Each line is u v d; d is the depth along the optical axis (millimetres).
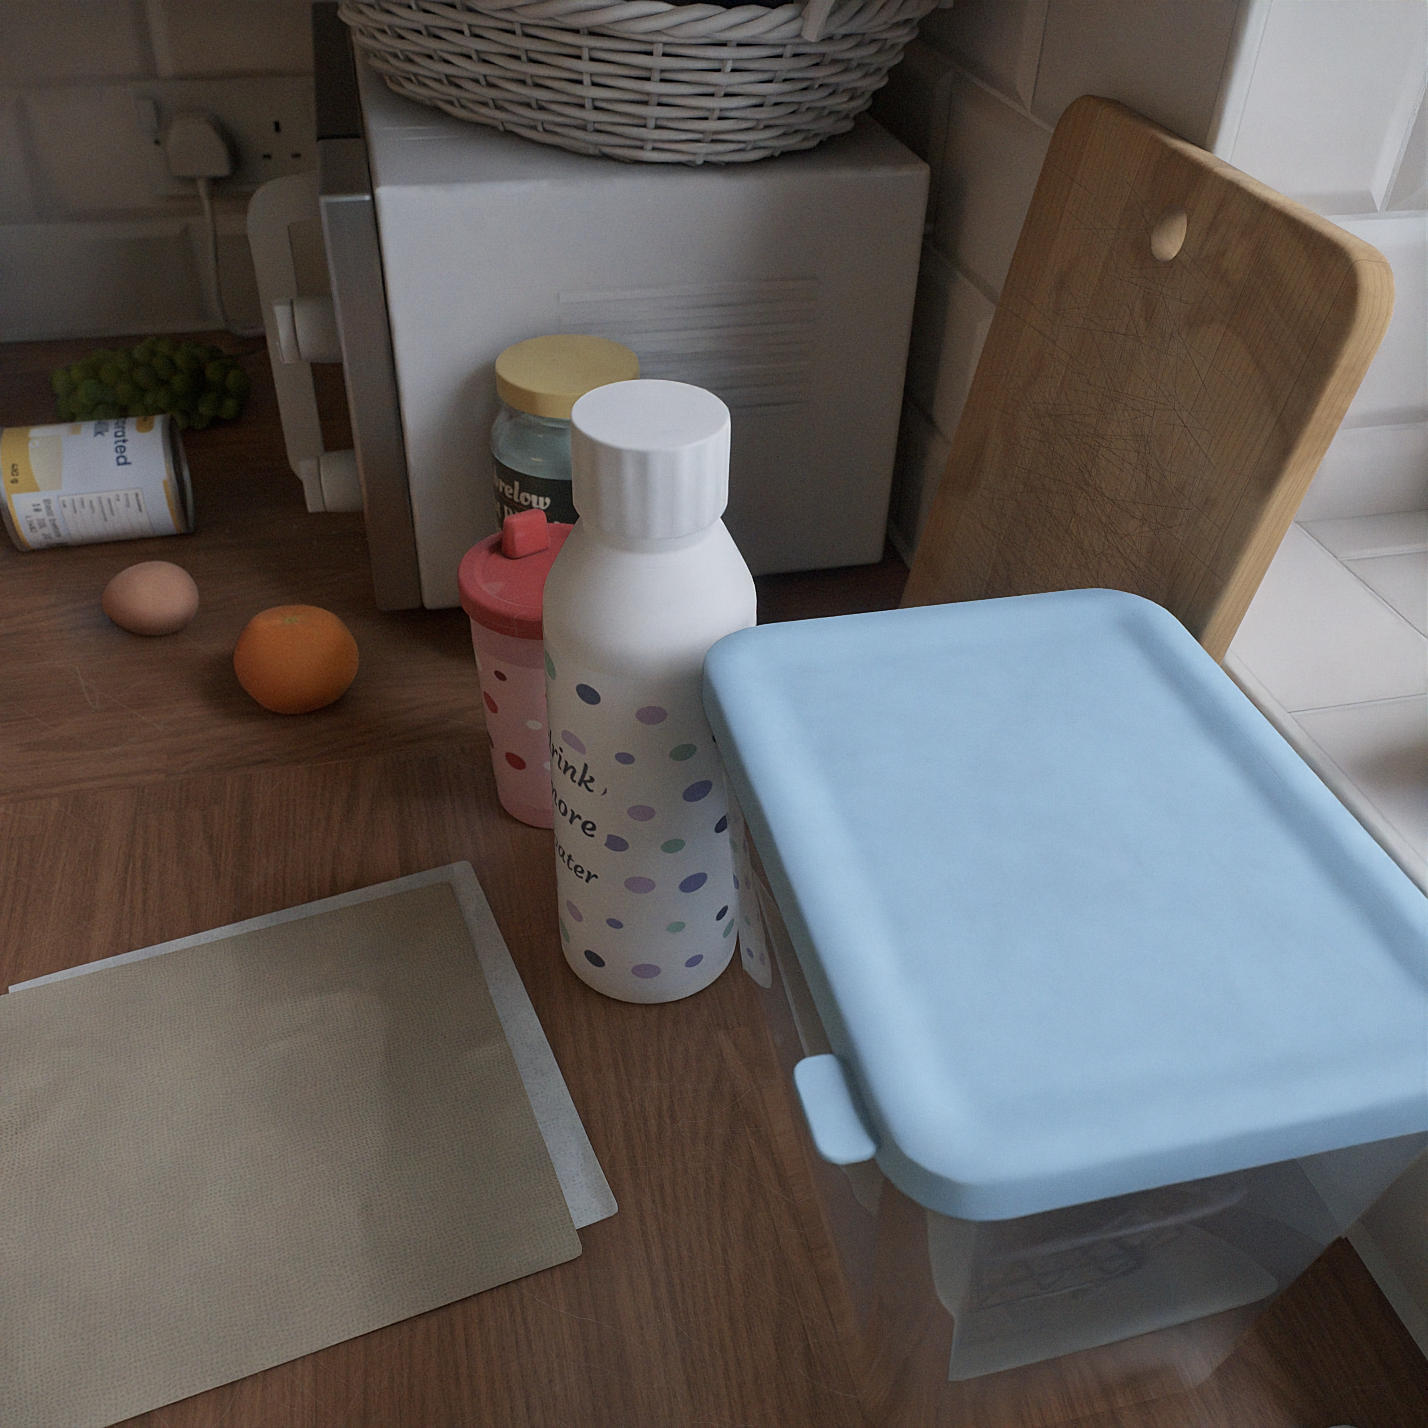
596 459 447
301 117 1061
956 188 752
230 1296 480
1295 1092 324
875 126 763
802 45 636
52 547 870
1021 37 659
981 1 696
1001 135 692
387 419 725
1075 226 583
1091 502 568
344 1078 554
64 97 1026
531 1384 461
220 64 1035
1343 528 647
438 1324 477
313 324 718
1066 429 587
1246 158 527
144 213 1088
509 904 636
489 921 626
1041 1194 310
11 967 597
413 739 729
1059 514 591
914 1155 309
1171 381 518
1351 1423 459
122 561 860
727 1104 552
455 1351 469
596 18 617
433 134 725
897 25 669
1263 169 532
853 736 432
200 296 1138
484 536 780
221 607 822
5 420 1007
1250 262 476
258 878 645
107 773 700
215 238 1077
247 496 929
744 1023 585
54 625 803
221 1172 519
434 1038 571
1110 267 558
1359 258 431
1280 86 513
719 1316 482
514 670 611
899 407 793
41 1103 540
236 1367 461
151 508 842
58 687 756
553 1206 511
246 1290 482
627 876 540
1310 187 541
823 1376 466
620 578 468
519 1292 487
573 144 698
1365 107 526
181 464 904
